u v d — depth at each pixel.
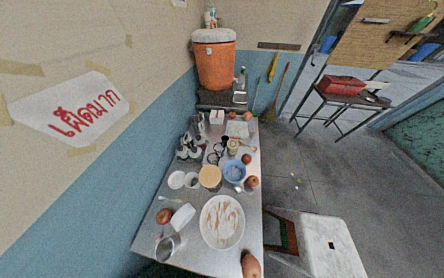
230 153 0.677
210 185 0.415
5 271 0.165
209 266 0.374
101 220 0.321
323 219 0.510
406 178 1.218
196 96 1.009
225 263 0.379
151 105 0.489
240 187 0.558
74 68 0.230
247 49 1.235
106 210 0.334
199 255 0.394
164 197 0.531
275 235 0.933
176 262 0.380
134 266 0.464
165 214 0.437
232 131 0.816
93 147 0.286
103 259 0.331
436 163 1.183
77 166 0.256
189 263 0.379
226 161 0.671
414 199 1.063
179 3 0.555
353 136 1.701
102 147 0.310
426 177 1.215
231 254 0.396
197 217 0.480
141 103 0.433
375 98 1.105
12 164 0.168
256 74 1.454
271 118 1.860
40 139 0.195
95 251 0.307
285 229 0.641
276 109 1.862
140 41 0.381
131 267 0.448
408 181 1.193
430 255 0.783
